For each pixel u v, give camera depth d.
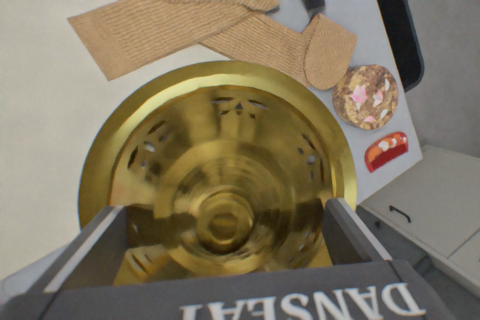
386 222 1.331
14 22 0.305
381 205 1.450
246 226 0.087
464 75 1.856
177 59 0.376
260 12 0.405
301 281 0.071
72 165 0.346
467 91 1.890
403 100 0.546
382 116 0.475
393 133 0.542
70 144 0.342
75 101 0.338
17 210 0.330
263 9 0.407
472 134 1.973
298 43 0.415
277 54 0.426
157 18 0.356
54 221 0.346
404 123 0.555
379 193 1.541
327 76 0.462
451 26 1.748
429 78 1.735
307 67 0.446
